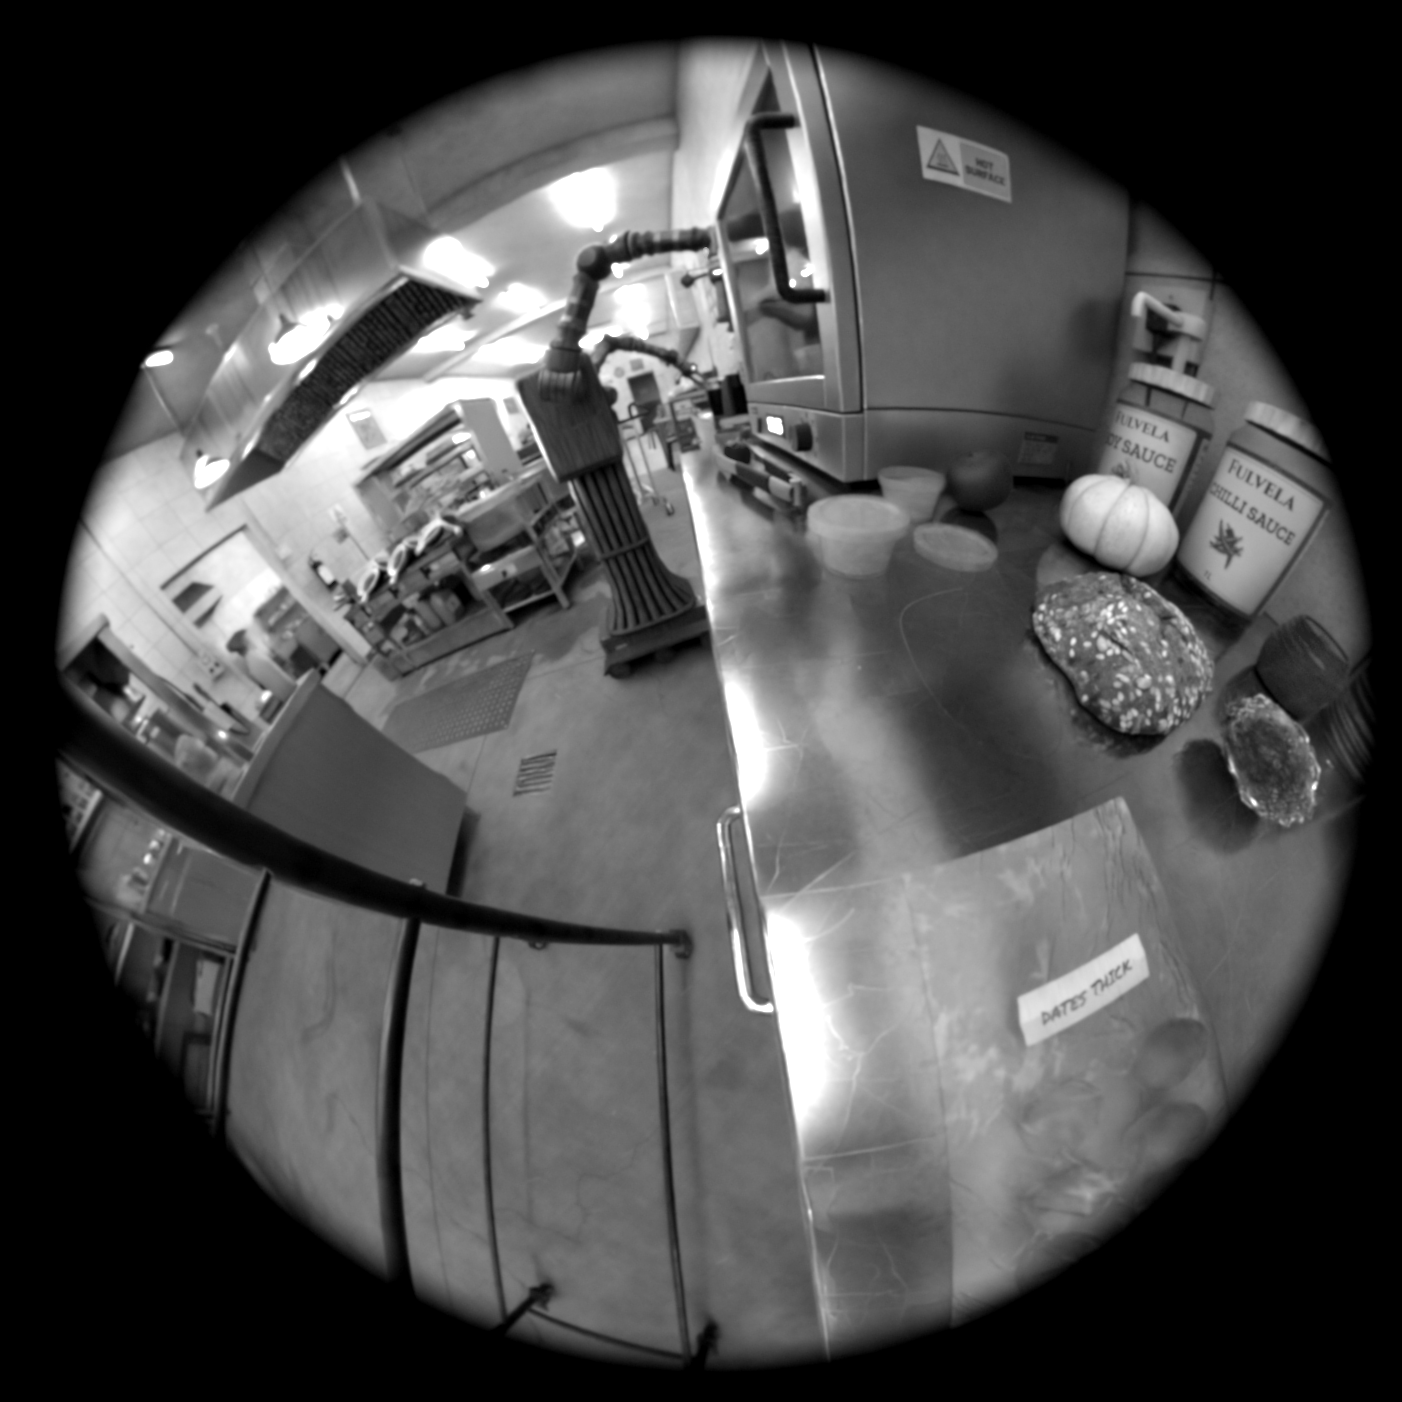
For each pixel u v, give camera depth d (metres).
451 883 0.992
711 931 0.790
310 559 1.923
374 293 0.391
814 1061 0.064
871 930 0.085
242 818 0.074
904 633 0.159
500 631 2.136
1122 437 0.128
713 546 0.262
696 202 0.925
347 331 0.604
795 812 0.116
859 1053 0.063
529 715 1.481
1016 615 0.150
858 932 0.086
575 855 1.000
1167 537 0.103
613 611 1.338
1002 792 0.099
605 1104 0.509
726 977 0.706
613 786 1.143
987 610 0.157
